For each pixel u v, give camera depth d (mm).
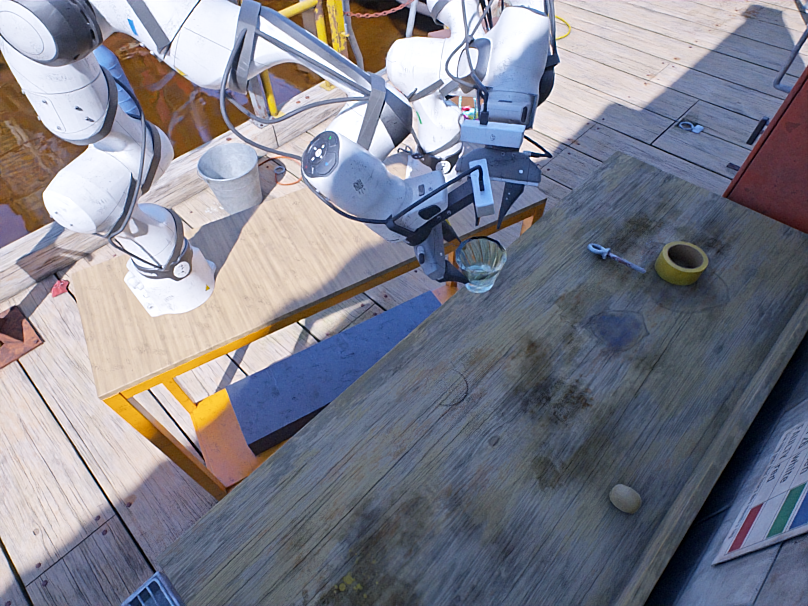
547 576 816
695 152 2818
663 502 881
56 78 699
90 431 1914
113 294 1167
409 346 1089
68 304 2290
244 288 1167
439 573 823
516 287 1179
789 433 781
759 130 1315
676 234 1267
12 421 1949
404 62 1062
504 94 784
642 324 1106
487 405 1000
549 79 882
